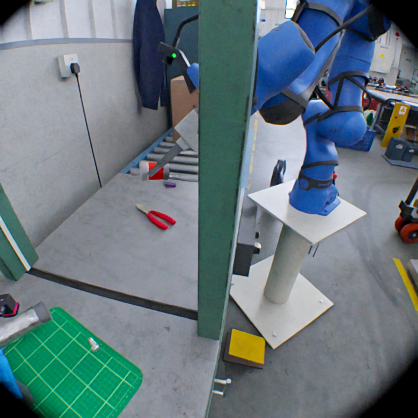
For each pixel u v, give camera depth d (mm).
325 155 754
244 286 1305
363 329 1076
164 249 712
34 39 709
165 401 388
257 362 942
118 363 440
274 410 814
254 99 341
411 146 2722
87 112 1075
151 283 609
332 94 649
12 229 566
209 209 290
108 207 895
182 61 366
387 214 1891
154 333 498
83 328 498
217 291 382
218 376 932
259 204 916
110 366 434
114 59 1197
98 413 360
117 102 1303
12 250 572
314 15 420
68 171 1017
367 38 528
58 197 980
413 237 1556
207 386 411
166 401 388
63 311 530
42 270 636
